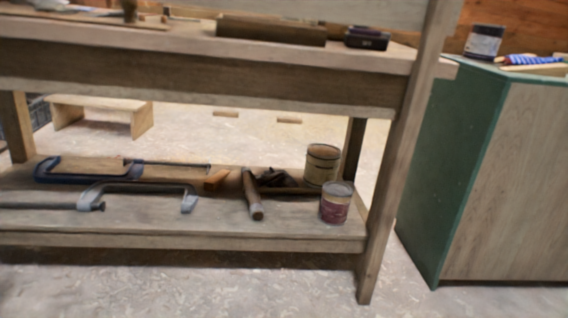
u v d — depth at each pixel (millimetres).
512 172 1137
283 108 1025
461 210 1183
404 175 1028
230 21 897
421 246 1409
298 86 1001
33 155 1505
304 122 3051
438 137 1334
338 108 1041
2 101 1360
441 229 1277
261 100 1008
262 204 1357
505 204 1190
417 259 1453
